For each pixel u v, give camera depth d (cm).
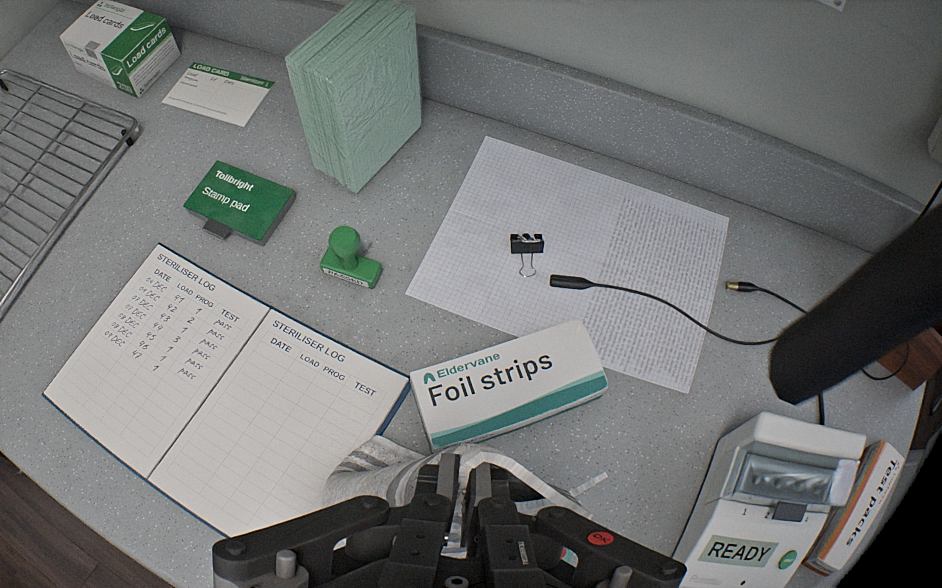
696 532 36.5
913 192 44.1
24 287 65.2
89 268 65.9
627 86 59.6
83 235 68.9
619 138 63.5
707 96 55.3
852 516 29.9
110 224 69.4
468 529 17.3
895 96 39.8
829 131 48.3
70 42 81.0
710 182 60.5
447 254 62.1
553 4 57.9
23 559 116.0
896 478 31.2
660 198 62.2
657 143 61.0
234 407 53.9
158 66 82.6
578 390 48.0
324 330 58.7
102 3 85.2
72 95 79.9
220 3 80.3
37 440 53.3
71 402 55.2
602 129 64.0
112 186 72.9
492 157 68.6
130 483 50.2
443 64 69.2
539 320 56.2
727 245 57.2
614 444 47.3
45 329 61.5
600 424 48.8
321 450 50.5
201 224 68.0
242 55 84.0
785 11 43.4
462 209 65.1
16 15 94.8
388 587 11.2
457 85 70.6
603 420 48.9
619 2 53.6
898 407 38.1
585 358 49.7
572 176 65.7
